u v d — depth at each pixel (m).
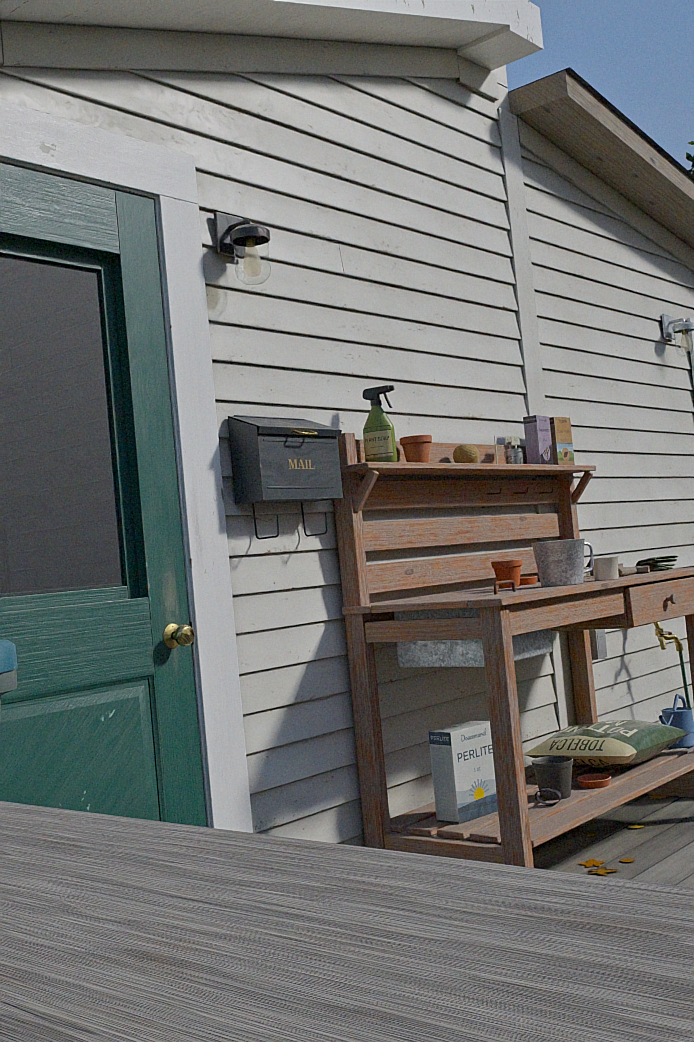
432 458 3.745
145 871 0.250
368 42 3.729
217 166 3.145
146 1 2.769
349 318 3.539
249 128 3.267
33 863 0.266
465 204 4.113
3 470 2.583
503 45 4.114
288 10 3.148
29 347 2.669
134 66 2.929
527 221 4.453
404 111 3.882
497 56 4.201
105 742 2.676
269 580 3.146
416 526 3.628
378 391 3.415
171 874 0.245
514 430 4.227
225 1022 0.161
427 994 0.165
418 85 3.960
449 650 3.201
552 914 0.195
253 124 3.285
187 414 2.949
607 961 0.171
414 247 3.840
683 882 3.285
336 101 3.588
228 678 2.969
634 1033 0.145
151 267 2.922
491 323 4.170
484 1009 0.157
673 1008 0.152
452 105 4.120
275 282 3.286
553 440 4.206
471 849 3.083
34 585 2.617
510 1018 0.154
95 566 2.754
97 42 2.842
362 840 3.348
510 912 0.199
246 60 3.262
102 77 2.865
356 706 3.332
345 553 3.343
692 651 4.020
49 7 2.634
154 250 2.936
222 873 0.242
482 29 3.963
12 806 0.340
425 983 0.169
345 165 3.593
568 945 0.180
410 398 3.740
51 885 0.245
